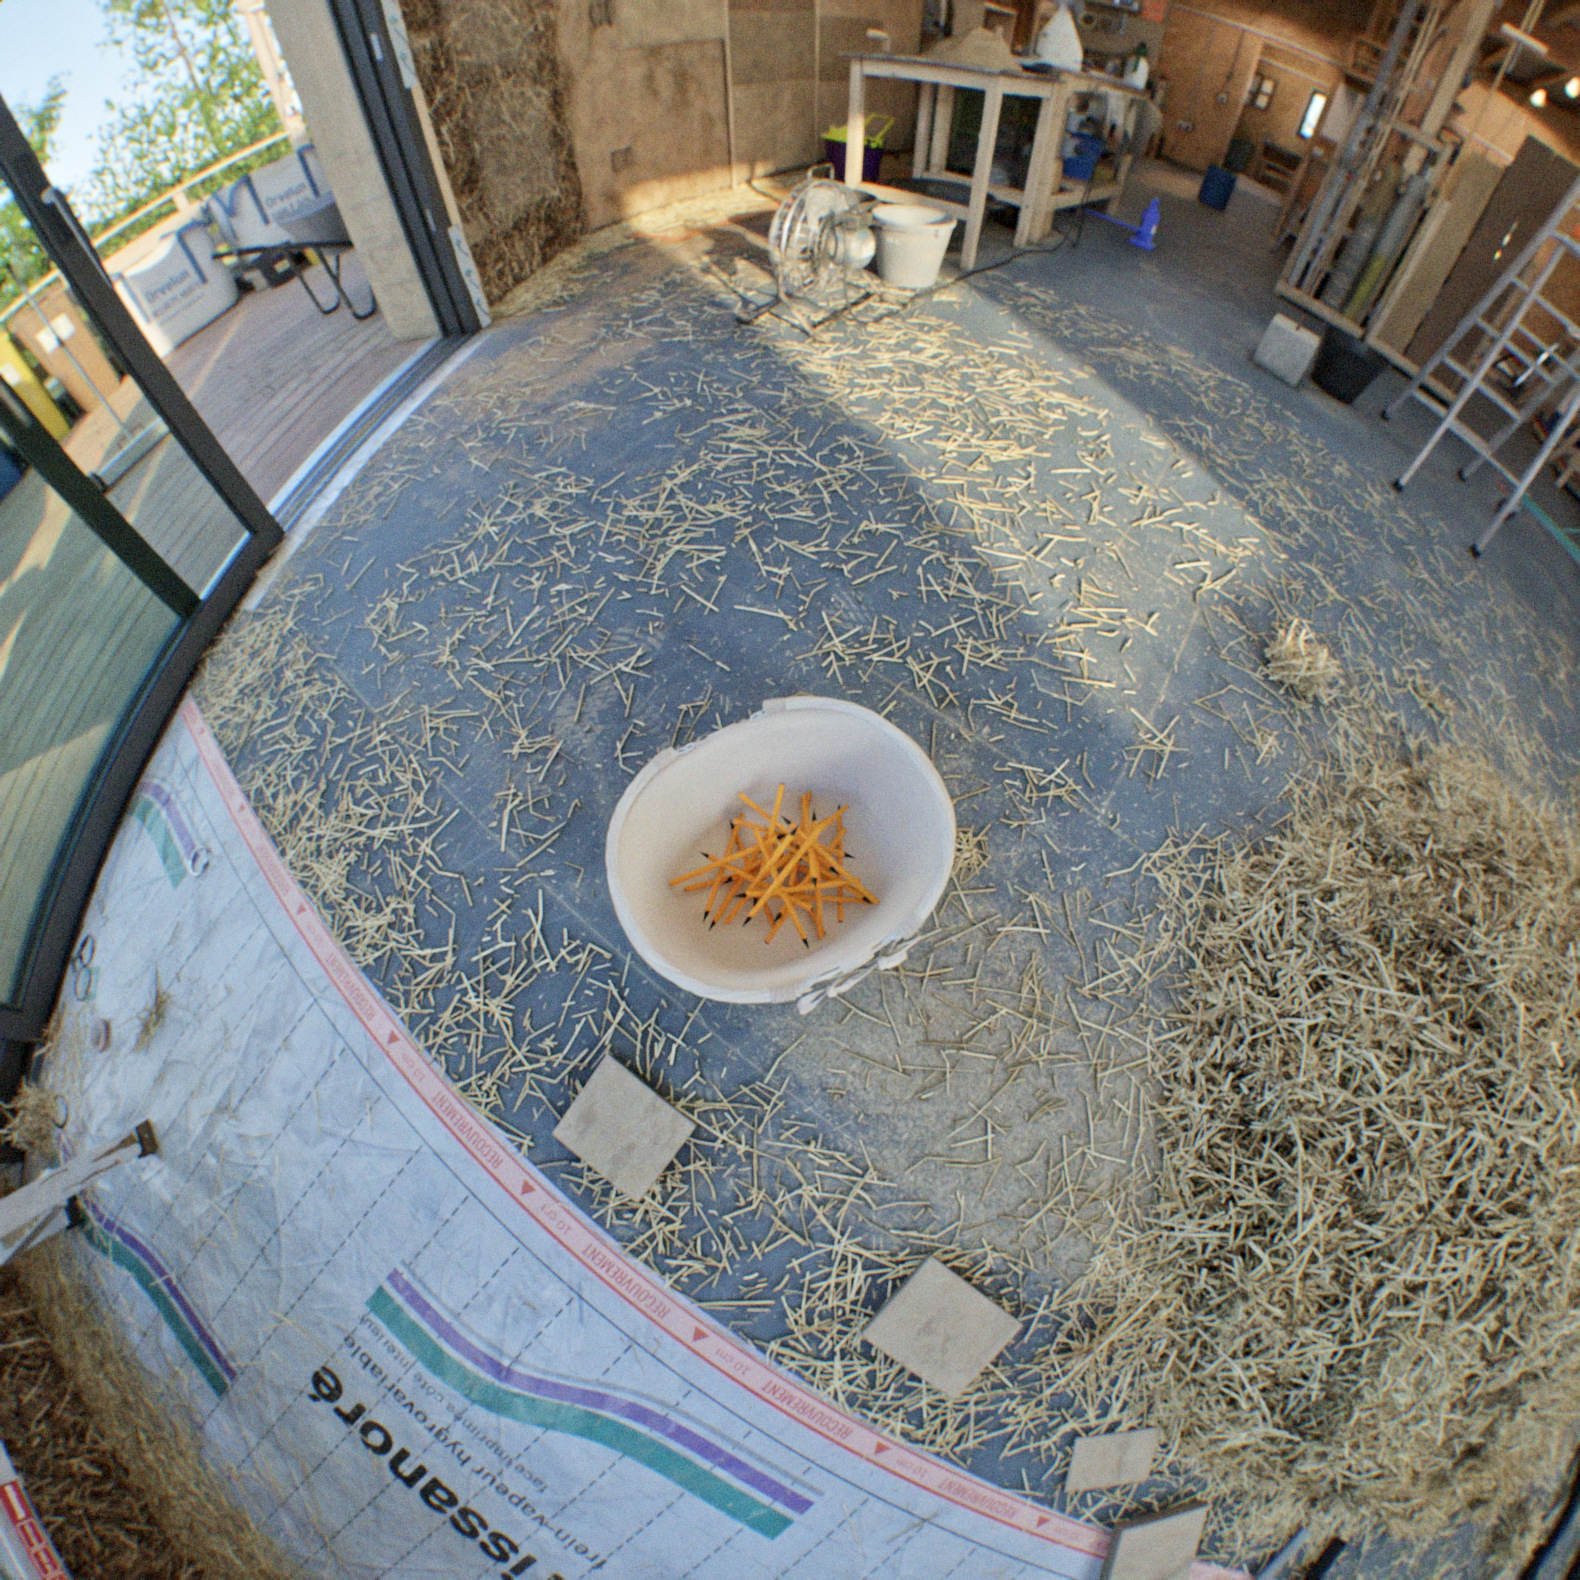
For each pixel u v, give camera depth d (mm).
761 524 1159
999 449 1281
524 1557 446
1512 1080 446
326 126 881
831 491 1204
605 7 1127
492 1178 701
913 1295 629
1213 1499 452
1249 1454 472
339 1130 713
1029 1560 447
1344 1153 561
